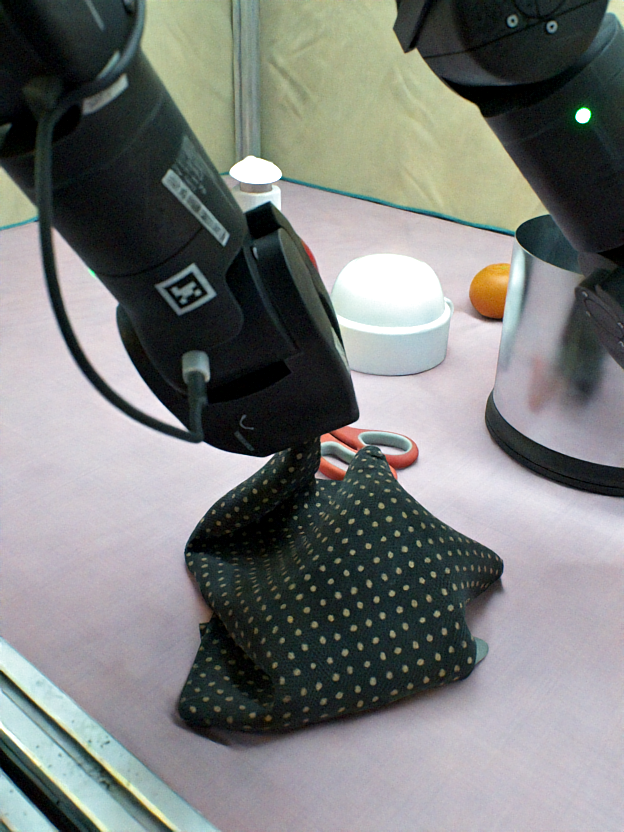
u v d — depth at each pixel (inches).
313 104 48.16
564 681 16.59
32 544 19.89
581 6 12.02
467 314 33.36
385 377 28.22
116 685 16.18
